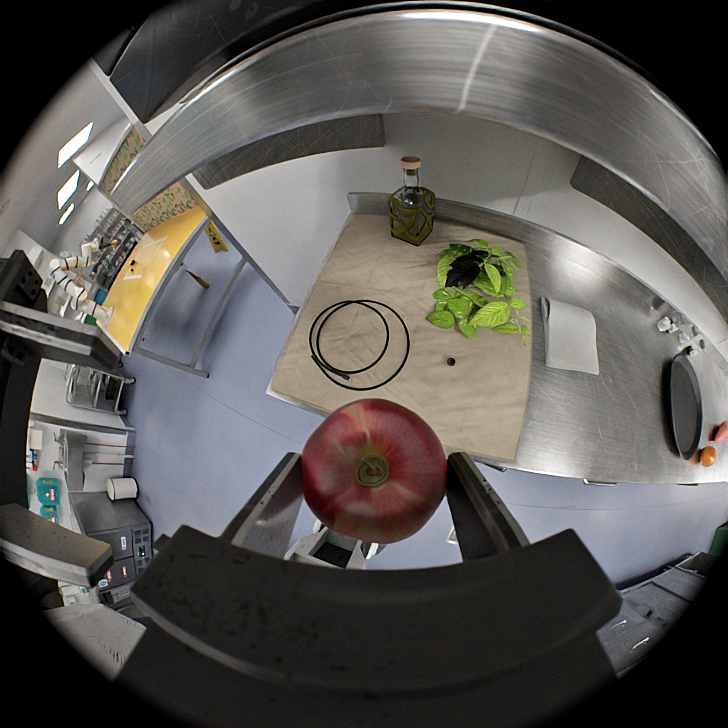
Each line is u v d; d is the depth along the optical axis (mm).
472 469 72
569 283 370
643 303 296
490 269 346
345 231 521
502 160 271
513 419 322
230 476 1275
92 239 2427
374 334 415
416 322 408
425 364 381
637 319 294
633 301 309
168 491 1314
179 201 1145
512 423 320
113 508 957
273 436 1314
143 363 1869
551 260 396
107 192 805
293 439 1287
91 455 954
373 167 403
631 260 255
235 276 1575
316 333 439
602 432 264
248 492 1221
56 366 1074
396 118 263
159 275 962
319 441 81
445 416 348
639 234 185
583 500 787
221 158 90
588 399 293
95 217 2206
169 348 1799
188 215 1199
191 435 1433
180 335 1809
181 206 1209
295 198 554
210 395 1504
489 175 320
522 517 883
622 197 103
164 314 2023
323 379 406
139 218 1322
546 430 301
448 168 346
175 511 1244
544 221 351
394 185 441
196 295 1942
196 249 2322
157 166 54
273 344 1521
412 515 65
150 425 1568
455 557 891
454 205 424
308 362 422
